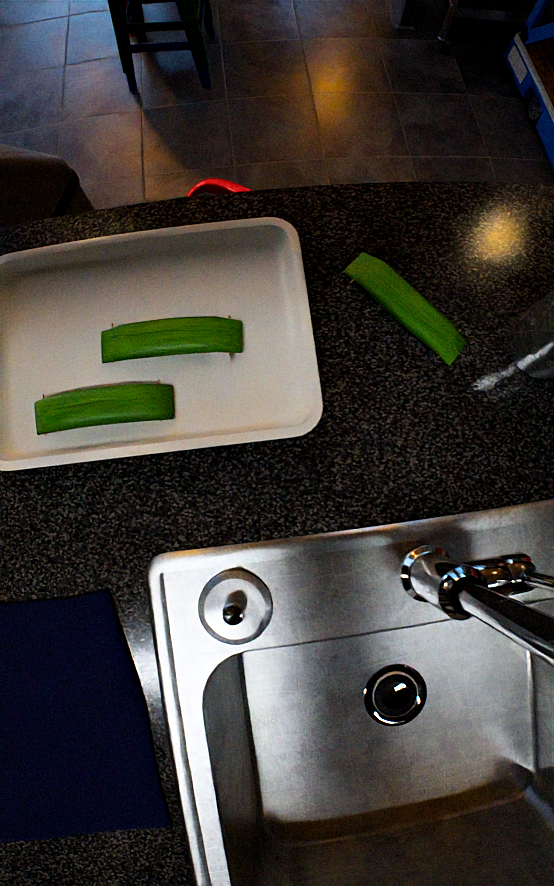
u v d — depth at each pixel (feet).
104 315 1.216
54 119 4.496
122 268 1.234
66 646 1.109
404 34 4.821
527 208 1.315
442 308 1.261
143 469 1.178
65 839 1.051
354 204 1.289
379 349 1.239
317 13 4.811
